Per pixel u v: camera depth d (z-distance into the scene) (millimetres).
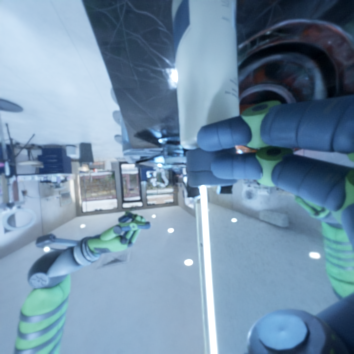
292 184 58
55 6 909
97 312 1863
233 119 68
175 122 325
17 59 1254
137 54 143
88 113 2184
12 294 2356
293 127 50
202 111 91
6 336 1739
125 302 1966
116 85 187
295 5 116
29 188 4416
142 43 133
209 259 636
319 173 52
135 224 322
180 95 102
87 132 2994
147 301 1953
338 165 52
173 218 5833
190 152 102
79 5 902
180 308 1819
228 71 92
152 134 402
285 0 112
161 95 215
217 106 90
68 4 899
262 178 72
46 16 958
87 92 1684
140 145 522
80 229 5194
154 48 138
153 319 1709
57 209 5671
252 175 72
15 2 898
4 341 1690
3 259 3512
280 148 68
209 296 667
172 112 274
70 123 2507
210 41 89
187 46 93
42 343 356
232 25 94
